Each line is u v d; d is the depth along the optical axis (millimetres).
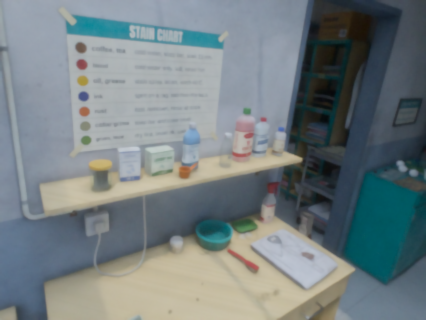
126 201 1161
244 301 1047
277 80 1429
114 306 985
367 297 2122
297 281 1139
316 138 3152
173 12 1029
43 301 1092
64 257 1085
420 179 2237
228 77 1255
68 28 862
